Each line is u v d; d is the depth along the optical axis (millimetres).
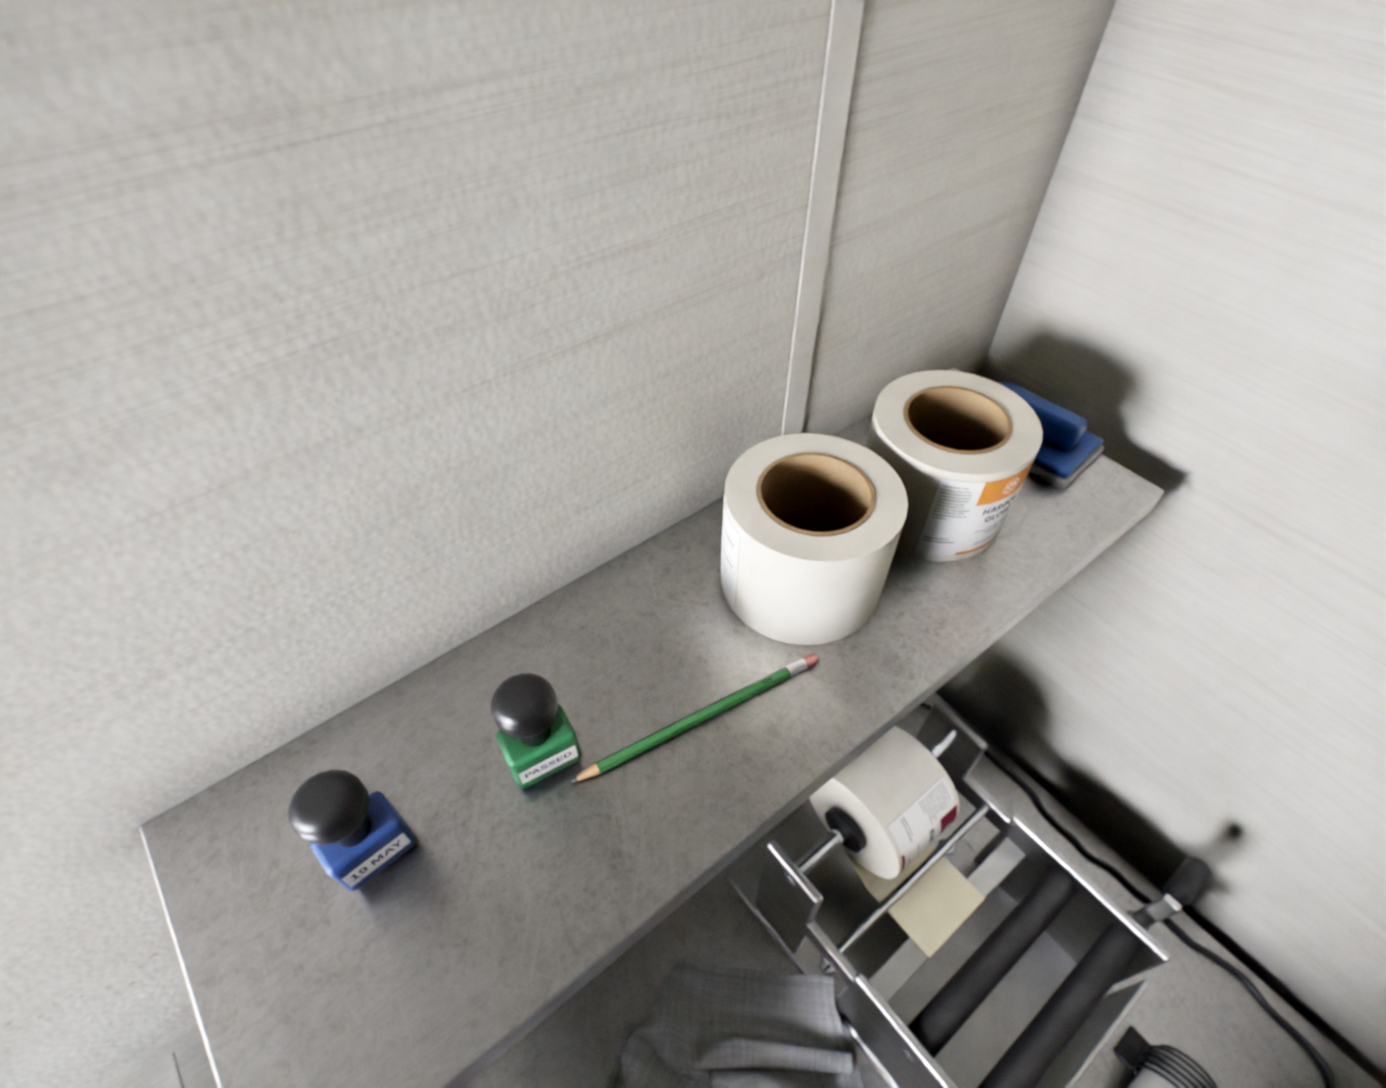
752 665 485
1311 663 635
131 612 331
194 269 266
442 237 317
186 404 292
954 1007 676
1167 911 690
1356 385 515
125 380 274
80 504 290
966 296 641
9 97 211
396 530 399
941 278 596
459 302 340
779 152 407
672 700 467
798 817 928
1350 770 654
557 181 334
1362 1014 773
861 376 611
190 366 285
